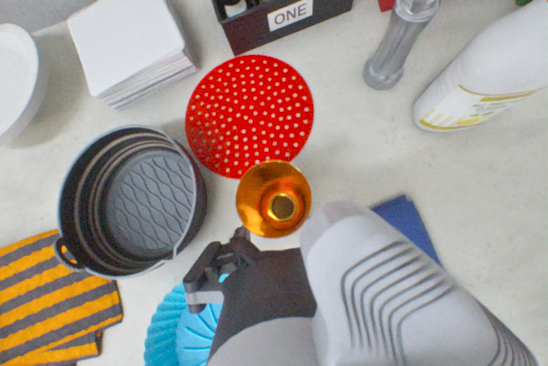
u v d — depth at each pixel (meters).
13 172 0.420
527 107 0.318
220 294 0.151
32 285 0.357
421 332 0.061
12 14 0.548
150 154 0.383
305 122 0.358
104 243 0.350
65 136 0.417
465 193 0.311
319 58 0.373
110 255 0.339
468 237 0.301
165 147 0.372
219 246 0.196
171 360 0.317
